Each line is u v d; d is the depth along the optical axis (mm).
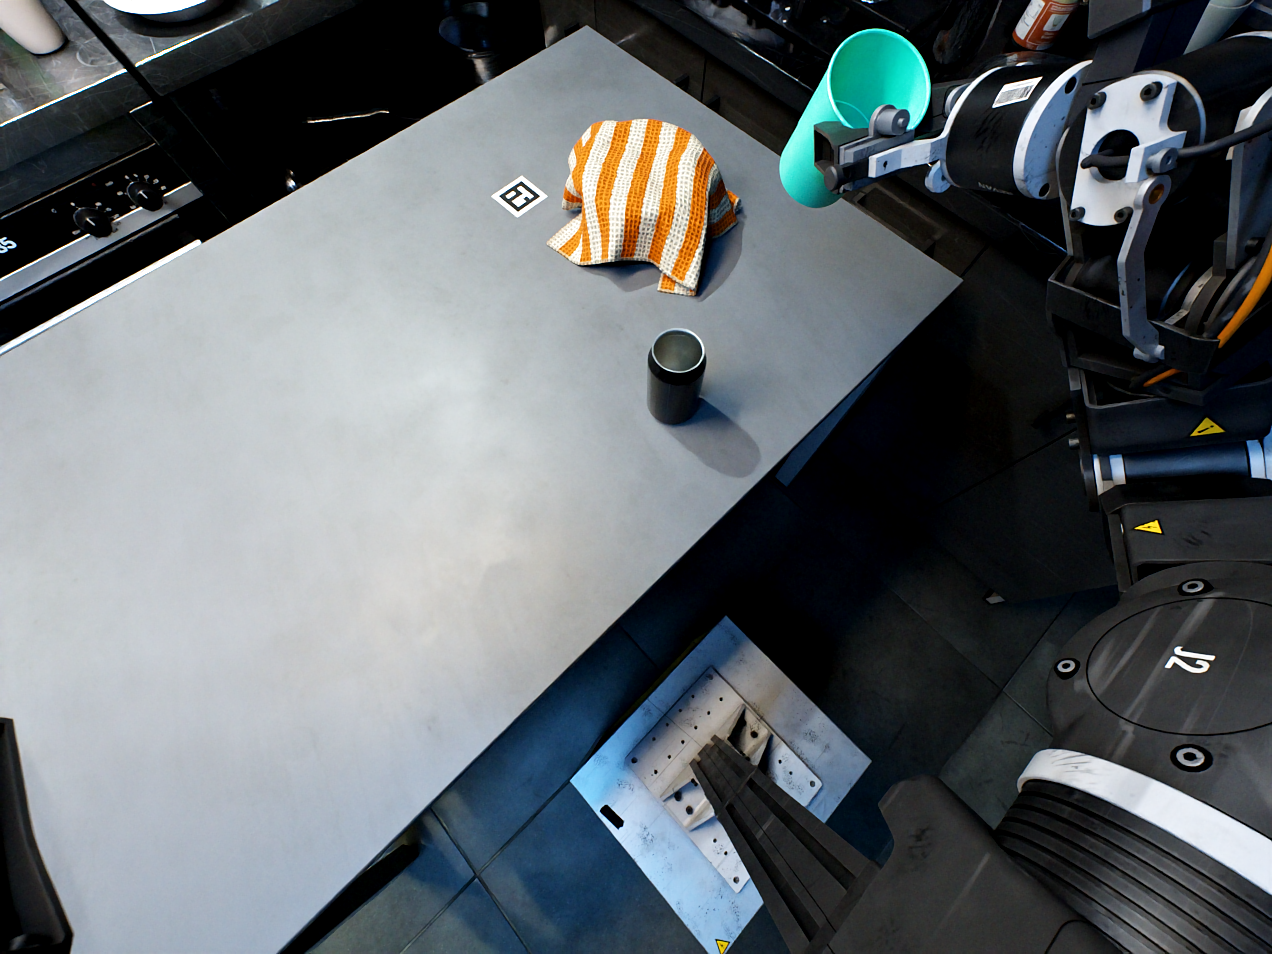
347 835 487
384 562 580
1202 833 145
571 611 562
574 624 557
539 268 731
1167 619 201
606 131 709
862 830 1173
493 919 1110
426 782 503
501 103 854
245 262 731
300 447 629
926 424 1064
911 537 1419
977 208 689
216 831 488
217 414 645
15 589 566
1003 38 795
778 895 307
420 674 538
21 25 742
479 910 1116
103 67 771
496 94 862
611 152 701
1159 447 293
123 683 533
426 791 500
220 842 484
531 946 1095
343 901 888
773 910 299
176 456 624
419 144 818
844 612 1346
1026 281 737
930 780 231
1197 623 192
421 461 624
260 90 1256
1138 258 213
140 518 596
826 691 1277
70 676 535
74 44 789
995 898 158
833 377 670
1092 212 230
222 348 679
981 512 1114
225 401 651
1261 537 224
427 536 591
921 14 802
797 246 749
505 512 601
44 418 641
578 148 762
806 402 657
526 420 645
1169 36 205
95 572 574
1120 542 277
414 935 1100
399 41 1123
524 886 1132
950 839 192
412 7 1320
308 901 469
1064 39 795
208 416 644
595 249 706
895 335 694
